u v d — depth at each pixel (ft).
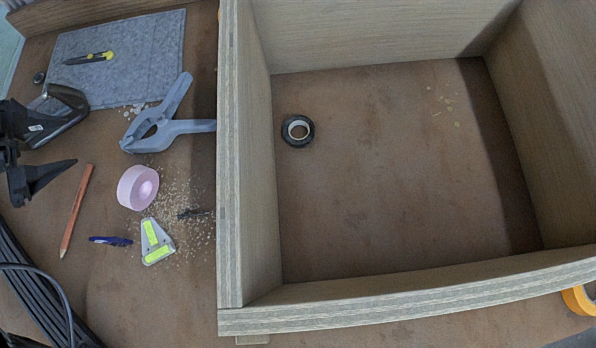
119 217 1.576
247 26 1.138
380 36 1.592
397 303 0.647
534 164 1.458
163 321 1.392
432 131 1.660
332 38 1.577
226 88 0.853
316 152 1.650
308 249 1.481
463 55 1.798
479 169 1.574
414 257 1.444
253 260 0.835
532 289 0.637
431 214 1.509
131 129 1.643
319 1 1.338
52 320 1.347
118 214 1.582
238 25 0.956
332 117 1.717
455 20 1.505
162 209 1.581
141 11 2.082
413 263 1.435
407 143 1.643
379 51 1.711
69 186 1.650
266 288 0.987
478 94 1.726
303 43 1.594
